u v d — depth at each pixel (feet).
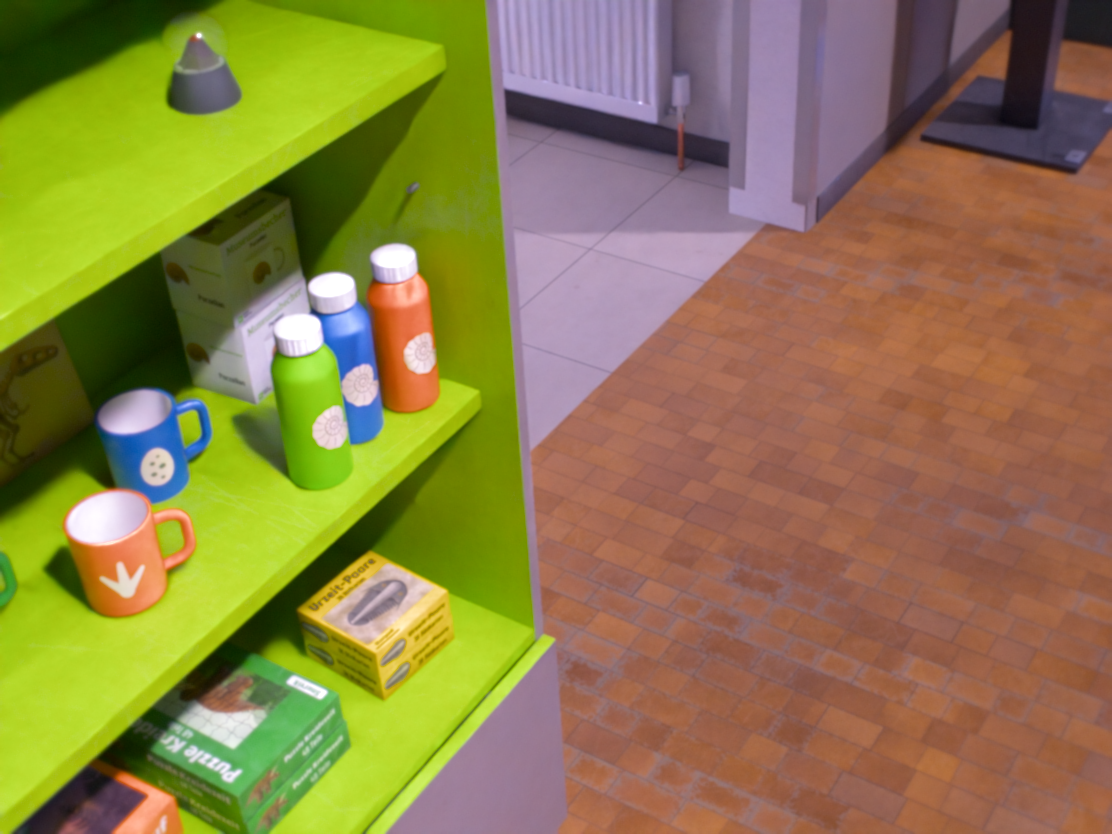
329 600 6.173
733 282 11.241
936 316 10.758
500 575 6.312
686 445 9.723
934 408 9.908
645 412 10.022
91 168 4.380
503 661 6.238
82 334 5.724
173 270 5.568
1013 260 11.299
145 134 4.540
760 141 11.556
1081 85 13.573
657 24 11.915
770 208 11.828
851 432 9.749
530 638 6.370
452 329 5.678
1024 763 7.566
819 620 8.424
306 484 5.324
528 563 6.167
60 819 5.243
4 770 4.393
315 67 4.869
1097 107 13.070
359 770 5.818
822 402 10.018
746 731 7.815
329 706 5.708
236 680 5.817
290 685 5.782
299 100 4.678
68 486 5.426
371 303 5.438
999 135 12.747
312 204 5.740
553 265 11.553
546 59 12.691
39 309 3.855
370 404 5.476
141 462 5.197
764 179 11.717
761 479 9.418
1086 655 8.122
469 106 5.053
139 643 4.779
